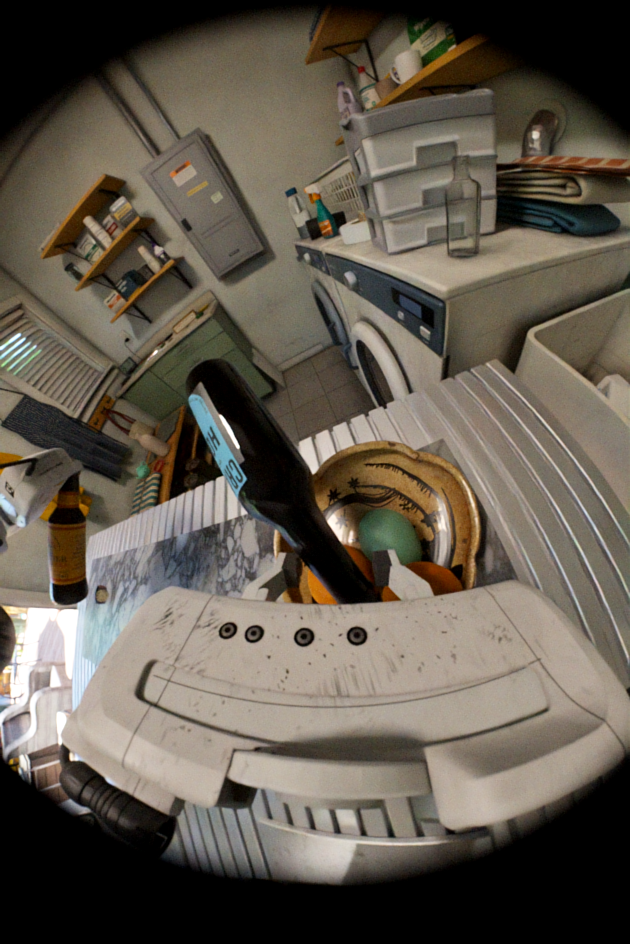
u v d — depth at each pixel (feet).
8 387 1.875
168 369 4.328
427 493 0.758
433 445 0.894
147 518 1.491
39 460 0.475
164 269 2.896
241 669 0.170
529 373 0.988
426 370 1.390
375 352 1.951
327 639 0.208
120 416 4.158
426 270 0.894
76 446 2.923
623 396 0.800
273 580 0.354
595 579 0.387
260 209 3.014
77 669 0.942
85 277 2.339
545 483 0.621
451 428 0.907
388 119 0.472
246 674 0.164
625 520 0.401
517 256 0.706
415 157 0.625
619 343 0.938
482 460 0.780
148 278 3.080
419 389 1.687
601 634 0.293
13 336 2.015
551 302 0.864
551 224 0.686
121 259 2.817
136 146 1.392
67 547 0.647
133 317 3.863
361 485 0.890
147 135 1.323
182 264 3.420
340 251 1.646
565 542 0.497
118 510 3.452
